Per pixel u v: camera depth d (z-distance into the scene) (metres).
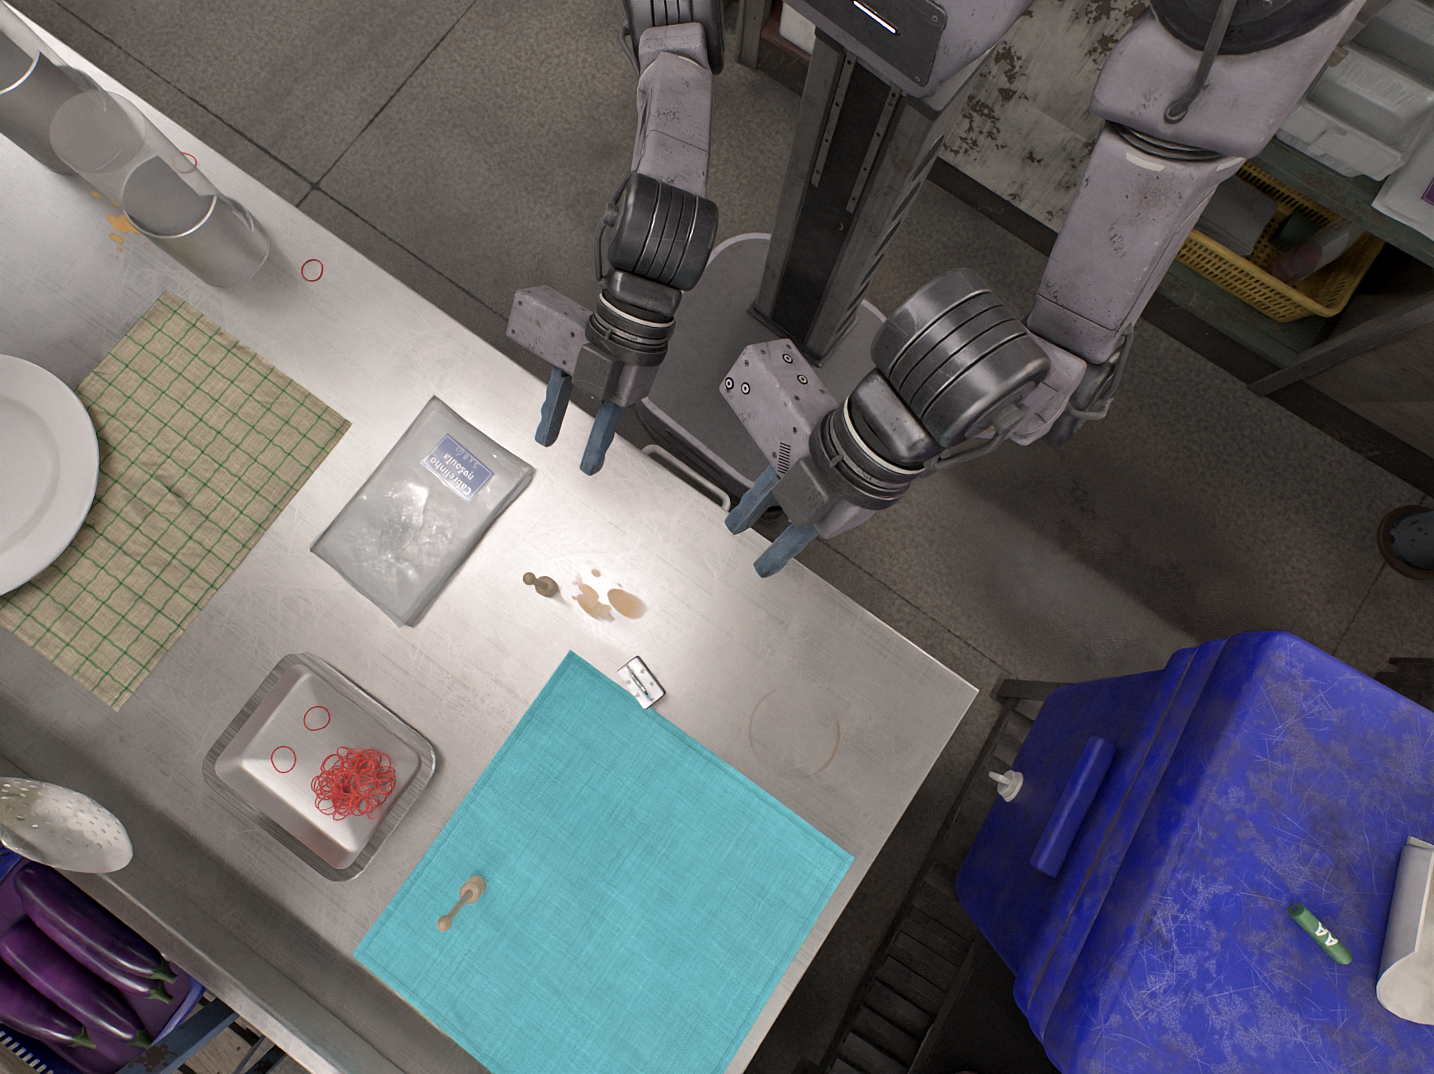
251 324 0.836
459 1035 0.725
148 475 0.806
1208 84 0.406
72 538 0.769
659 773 0.768
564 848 0.754
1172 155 0.441
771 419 0.481
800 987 1.480
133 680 0.771
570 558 0.802
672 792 0.765
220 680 0.774
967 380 0.365
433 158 1.749
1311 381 1.586
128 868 0.724
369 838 0.728
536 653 0.785
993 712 1.573
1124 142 0.456
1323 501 1.661
